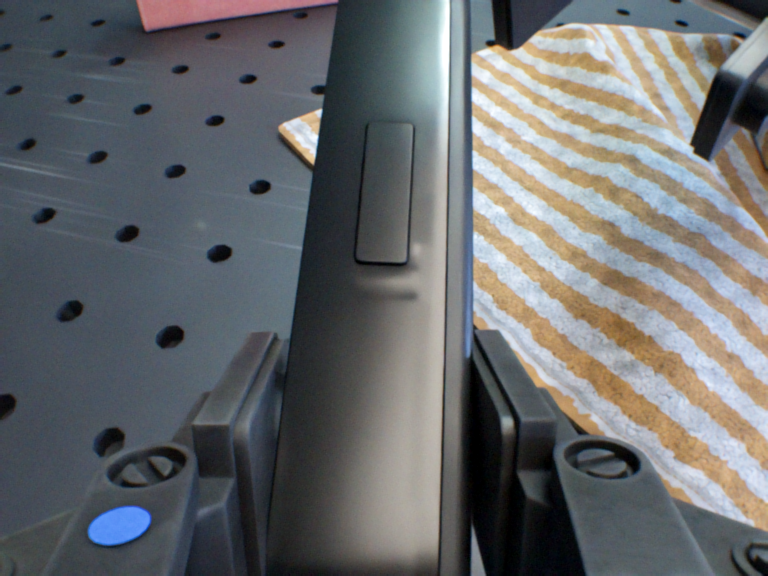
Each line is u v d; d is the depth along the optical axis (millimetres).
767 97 131
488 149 327
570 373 229
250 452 76
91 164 313
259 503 81
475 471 96
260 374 91
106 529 55
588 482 64
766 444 203
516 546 75
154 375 228
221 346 239
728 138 151
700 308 236
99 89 364
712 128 140
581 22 452
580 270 265
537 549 71
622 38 428
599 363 229
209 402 78
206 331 243
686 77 394
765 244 259
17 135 330
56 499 193
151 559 51
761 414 211
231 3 420
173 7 406
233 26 425
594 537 54
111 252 271
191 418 90
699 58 406
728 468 195
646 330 231
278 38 413
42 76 374
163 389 224
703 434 203
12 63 386
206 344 239
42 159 315
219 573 70
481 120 345
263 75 379
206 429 72
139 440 210
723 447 200
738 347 227
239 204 295
